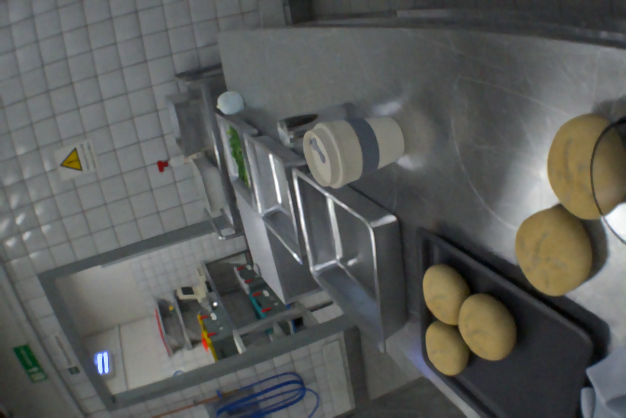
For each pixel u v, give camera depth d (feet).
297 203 3.530
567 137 1.141
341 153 2.030
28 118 7.711
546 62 1.280
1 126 7.497
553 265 1.338
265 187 4.435
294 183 3.229
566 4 4.021
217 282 22.586
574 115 1.246
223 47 4.949
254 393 11.743
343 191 2.811
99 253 9.137
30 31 7.204
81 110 8.143
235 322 20.509
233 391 11.450
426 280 2.105
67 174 8.377
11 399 9.052
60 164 8.257
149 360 18.581
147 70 8.461
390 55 2.071
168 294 21.695
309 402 12.847
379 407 7.612
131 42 8.151
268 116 4.111
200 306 21.976
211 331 17.246
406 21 3.836
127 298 20.864
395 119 2.211
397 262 2.517
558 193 1.221
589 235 1.316
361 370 13.250
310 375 12.513
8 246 8.202
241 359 11.527
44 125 7.897
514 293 1.647
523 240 1.436
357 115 2.559
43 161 8.090
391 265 2.499
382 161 2.171
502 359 1.916
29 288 8.640
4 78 7.250
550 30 2.500
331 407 13.282
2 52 7.072
